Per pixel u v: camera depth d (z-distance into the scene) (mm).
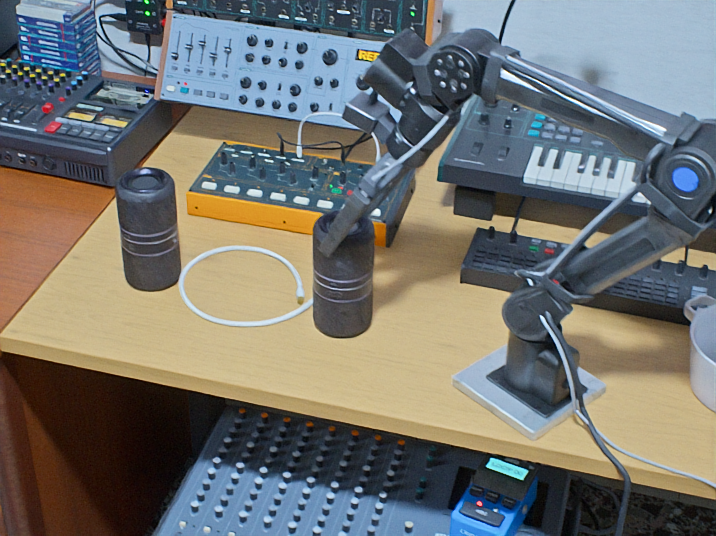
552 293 1414
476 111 1952
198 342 1624
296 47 1891
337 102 1896
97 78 2067
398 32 1861
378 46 1879
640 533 2373
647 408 1537
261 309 1685
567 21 2022
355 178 1891
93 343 1618
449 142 1865
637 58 2024
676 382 1578
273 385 1558
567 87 1285
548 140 1880
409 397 1545
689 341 1647
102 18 2263
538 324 1445
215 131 2082
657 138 1249
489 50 1345
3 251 1784
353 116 1461
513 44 2070
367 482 1749
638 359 1614
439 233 1845
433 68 1357
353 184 1877
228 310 1682
